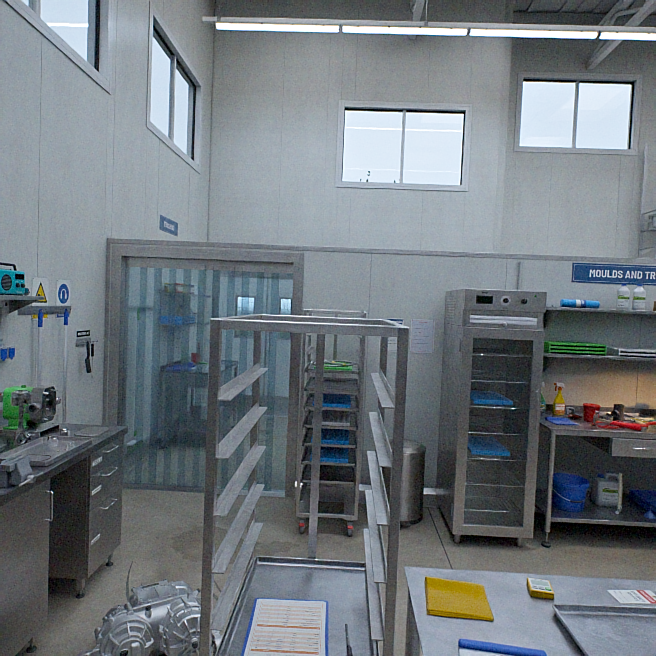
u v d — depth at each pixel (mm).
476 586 1641
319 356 1849
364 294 4610
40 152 3624
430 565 3559
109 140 4638
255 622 1512
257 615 1546
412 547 3815
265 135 7861
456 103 7747
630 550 3914
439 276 4582
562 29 6070
